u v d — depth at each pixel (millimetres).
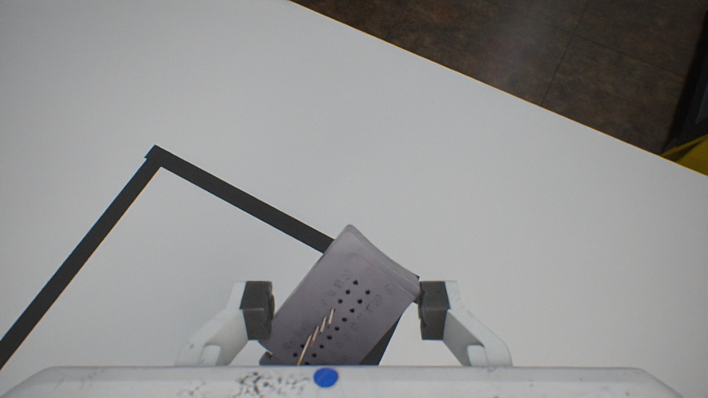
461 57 1753
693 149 992
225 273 494
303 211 523
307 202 527
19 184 530
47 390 140
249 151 551
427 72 600
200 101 577
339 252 186
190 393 139
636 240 516
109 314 476
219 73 594
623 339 475
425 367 147
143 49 607
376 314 189
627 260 507
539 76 1725
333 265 187
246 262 499
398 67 603
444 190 536
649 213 529
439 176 543
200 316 476
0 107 569
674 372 464
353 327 190
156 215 518
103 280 489
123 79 588
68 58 599
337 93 585
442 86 592
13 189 527
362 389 139
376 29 1799
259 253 503
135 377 144
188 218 517
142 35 615
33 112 567
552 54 1765
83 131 558
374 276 187
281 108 575
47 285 486
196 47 609
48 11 628
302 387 140
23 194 525
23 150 547
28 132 556
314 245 507
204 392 139
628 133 1636
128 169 540
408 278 187
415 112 576
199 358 158
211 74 593
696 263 507
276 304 482
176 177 537
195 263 498
